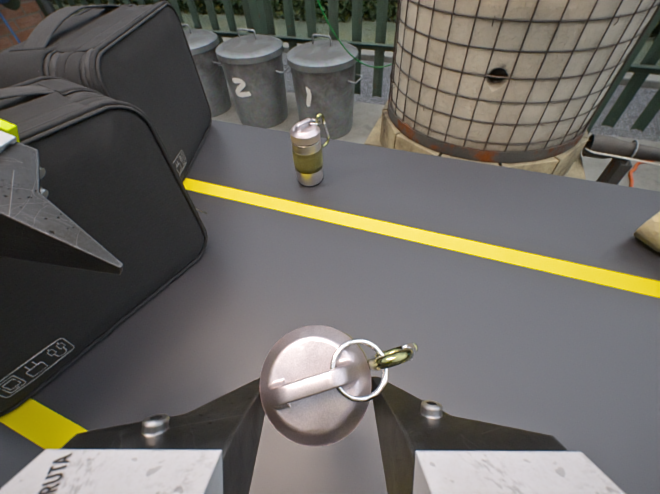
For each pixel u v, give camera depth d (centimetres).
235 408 9.3
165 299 33.7
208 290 34.2
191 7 224.3
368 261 35.8
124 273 29.4
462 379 27.1
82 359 29.7
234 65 178.8
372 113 216.0
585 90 70.6
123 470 6.2
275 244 38.1
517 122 73.8
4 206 12.4
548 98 70.3
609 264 34.2
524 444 7.5
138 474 6.2
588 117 80.5
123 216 27.1
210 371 28.4
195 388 27.5
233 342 30.2
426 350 28.9
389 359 9.6
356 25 194.6
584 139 87.9
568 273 33.6
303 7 345.7
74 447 7.1
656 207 39.5
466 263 35.1
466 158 83.7
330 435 9.9
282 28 345.1
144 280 31.5
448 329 30.1
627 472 22.5
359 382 10.2
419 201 42.1
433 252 36.3
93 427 25.8
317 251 37.1
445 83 75.1
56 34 35.1
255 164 49.2
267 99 195.1
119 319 31.5
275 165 48.8
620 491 6.1
